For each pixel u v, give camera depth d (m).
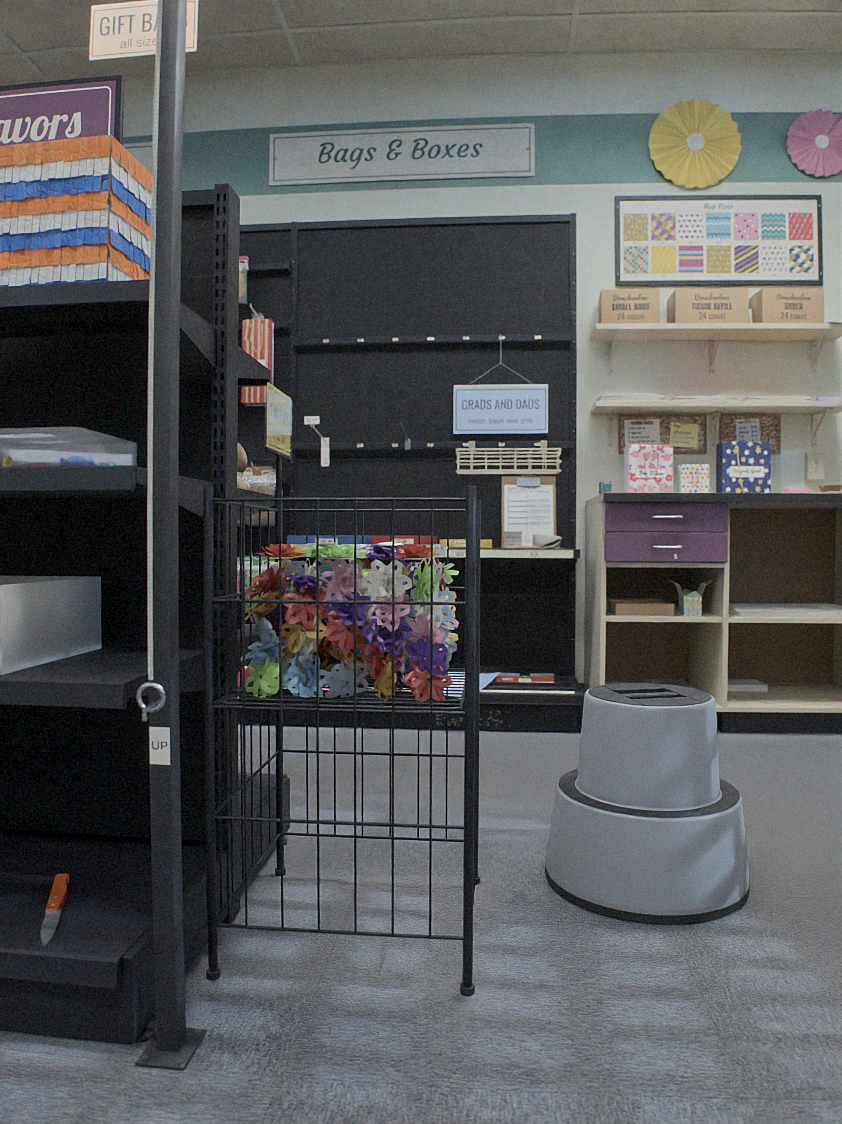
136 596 1.473
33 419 1.485
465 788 1.218
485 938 1.404
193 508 1.322
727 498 2.842
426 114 3.484
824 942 1.367
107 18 2.703
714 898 1.462
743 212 3.365
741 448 3.255
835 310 3.347
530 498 3.365
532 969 1.297
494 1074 1.028
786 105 3.347
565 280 3.366
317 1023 1.142
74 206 1.203
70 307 1.269
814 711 2.876
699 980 1.255
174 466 1.056
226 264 1.420
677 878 1.450
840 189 3.334
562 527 3.386
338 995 1.218
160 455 1.042
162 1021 1.056
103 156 1.198
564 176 3.436
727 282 3.371
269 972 1.283
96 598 1.394
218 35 3.284
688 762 1.515
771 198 3.348
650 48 3.373
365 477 3.455
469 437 3.414
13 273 1.218
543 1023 1.144
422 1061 1.056
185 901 1.239
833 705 2.914
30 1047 1.061
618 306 3.246
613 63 3.408
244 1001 1.196
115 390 1.470
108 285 1.144
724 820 1.493
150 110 3.593
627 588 3.435
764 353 3.377
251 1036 1.107
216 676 1.435
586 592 3.395
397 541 3.151
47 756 1.495
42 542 1.488
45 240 1.210
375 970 1.294
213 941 1.257
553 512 3.341
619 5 3.090
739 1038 1.097
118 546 1.475
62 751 1.492
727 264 3.375
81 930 1.111
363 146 3.498
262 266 3.446
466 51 3.423
